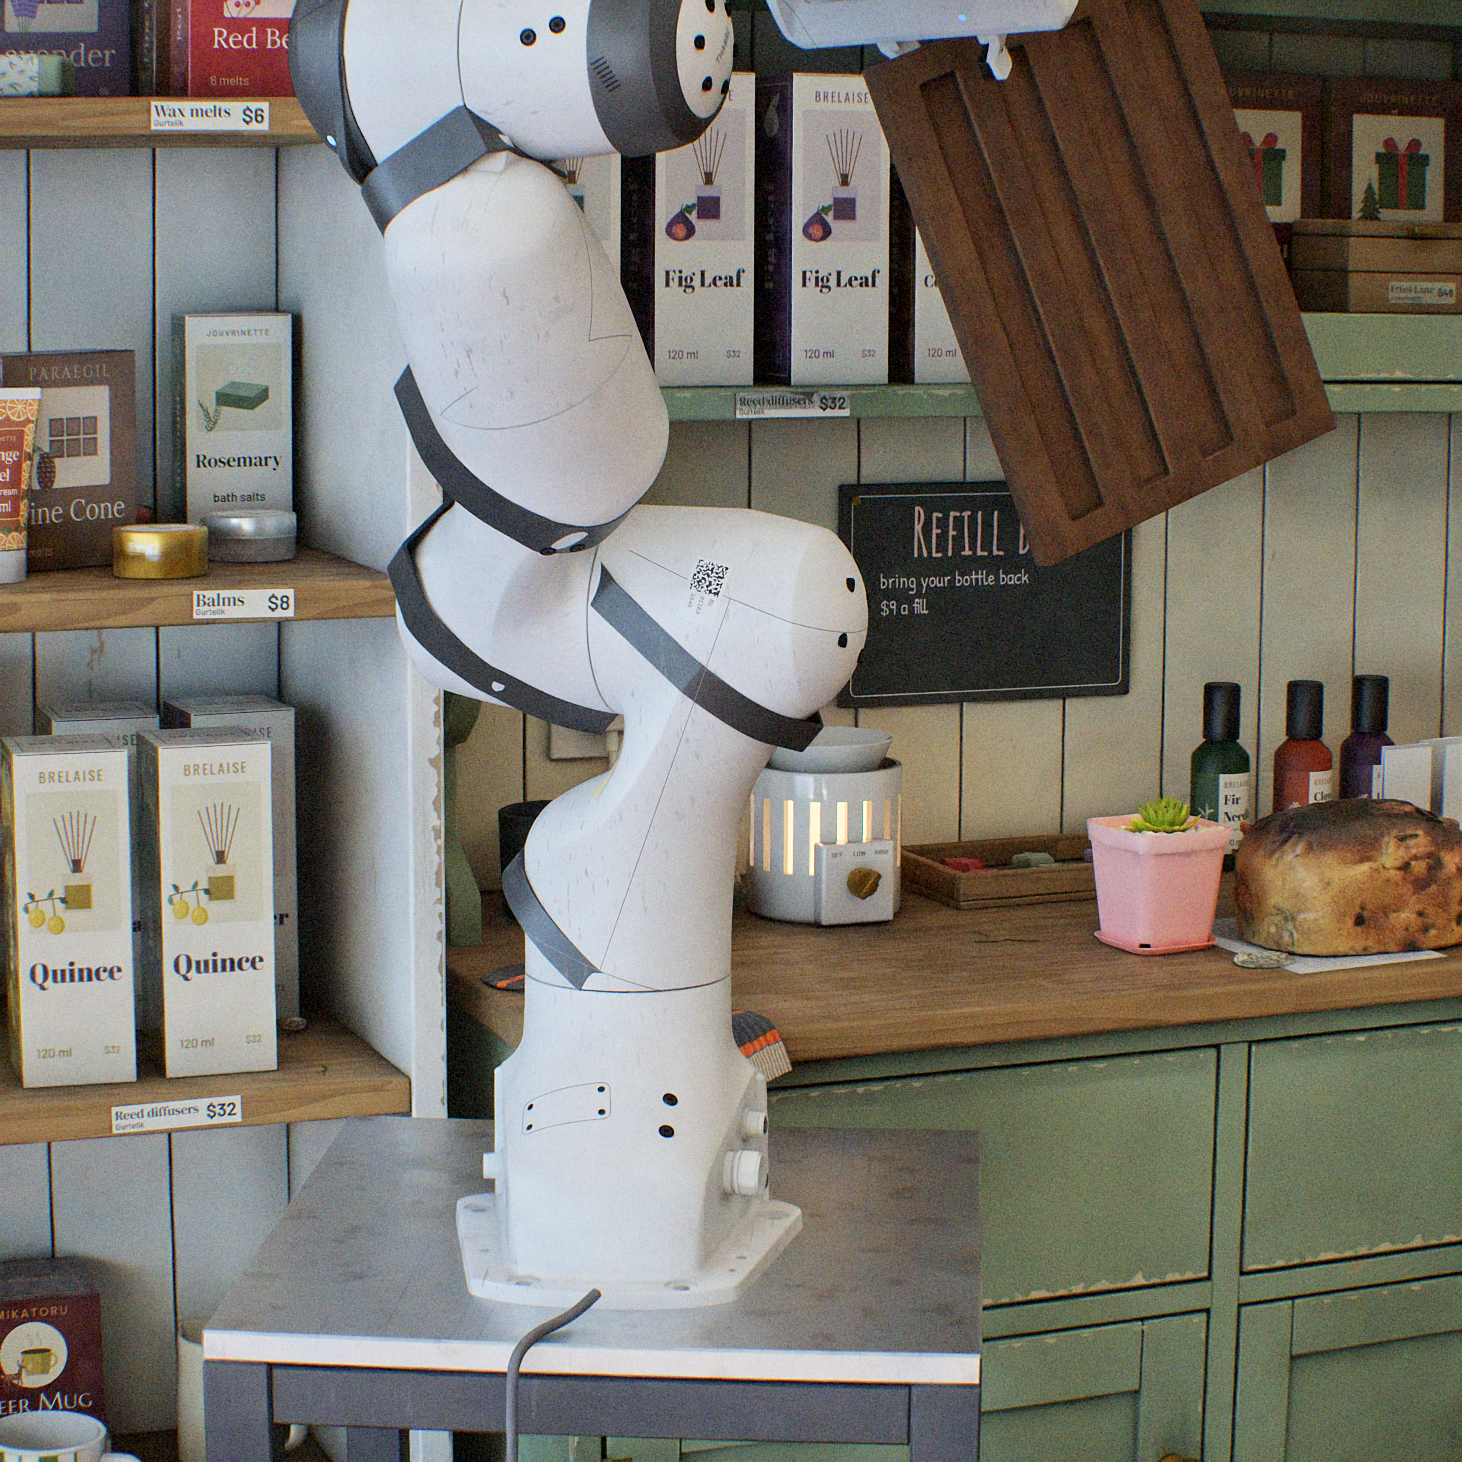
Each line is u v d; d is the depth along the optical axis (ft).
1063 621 8.859
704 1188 5.742
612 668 5.824
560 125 5.221
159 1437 8.226
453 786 7.928
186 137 6.899
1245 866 7.814
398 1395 5.499
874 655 8.675
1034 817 8.937
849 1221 6.157
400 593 5.966
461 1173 6.449
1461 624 9.347
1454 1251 7.843
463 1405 5.494
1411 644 9.295
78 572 7.226
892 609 8.676
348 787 7.617
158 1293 8.239
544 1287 5.662
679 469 8.440
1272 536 9.085
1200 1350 7.620
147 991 7.365
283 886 7.740
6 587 6.932
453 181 5.245
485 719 8.346
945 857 8.628
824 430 8.568
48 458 7.210
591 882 5.876
